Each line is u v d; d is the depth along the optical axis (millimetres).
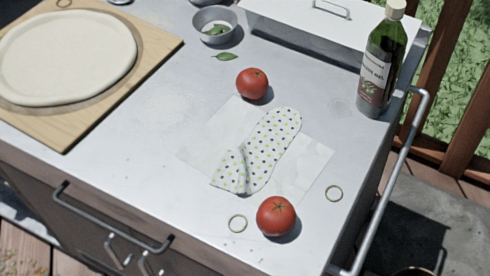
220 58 1029
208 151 879
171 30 1075
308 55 1063
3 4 1080
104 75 950
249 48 1061
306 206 827
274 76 1014
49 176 950
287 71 1027
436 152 1878
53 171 854
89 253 1318
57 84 926
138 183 826
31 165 951
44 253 1575
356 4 1071
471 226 1772
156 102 942
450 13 1383
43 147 855
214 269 910
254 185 839
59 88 920
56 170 841
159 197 813
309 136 922
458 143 1753
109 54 988
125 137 884
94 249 1252
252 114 943
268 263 757
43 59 963
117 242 1091
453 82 3086
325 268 769
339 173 875
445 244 1717
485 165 1859
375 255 1668
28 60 958
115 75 943
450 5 1370
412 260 1668
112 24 1036
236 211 809
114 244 1117
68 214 1105
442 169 1897
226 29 1082
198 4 1134
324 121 949
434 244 1713
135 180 829
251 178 846
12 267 1538
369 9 1064
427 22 3430
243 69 1019
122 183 824
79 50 988
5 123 880
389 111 980
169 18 1100
